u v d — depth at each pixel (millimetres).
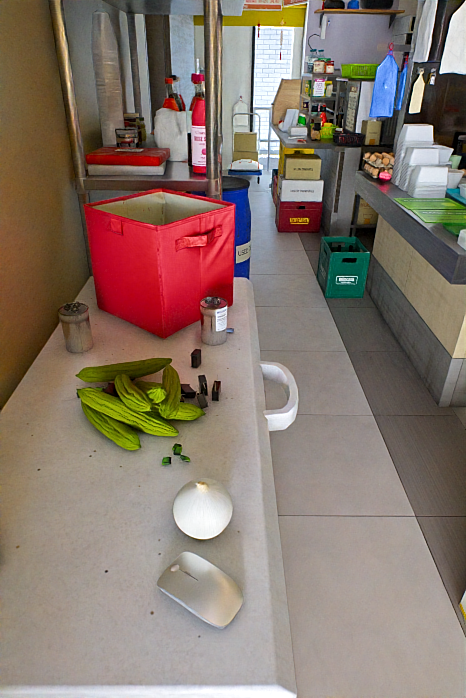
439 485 1906
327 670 1315
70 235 1548
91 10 1765
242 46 6782
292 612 1454
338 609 1464
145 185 1521
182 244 1098
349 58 5924
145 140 2266
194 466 803
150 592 609
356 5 5465
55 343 1152
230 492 754
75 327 1080
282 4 6414
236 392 987
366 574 1567
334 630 1409
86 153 1715
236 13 2203
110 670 530
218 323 1123
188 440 858
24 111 1192
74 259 1590
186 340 1172
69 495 745
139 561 647
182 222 1072
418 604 1481
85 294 1401
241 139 6836
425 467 1992
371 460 2024
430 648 1369
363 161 4220
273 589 619
